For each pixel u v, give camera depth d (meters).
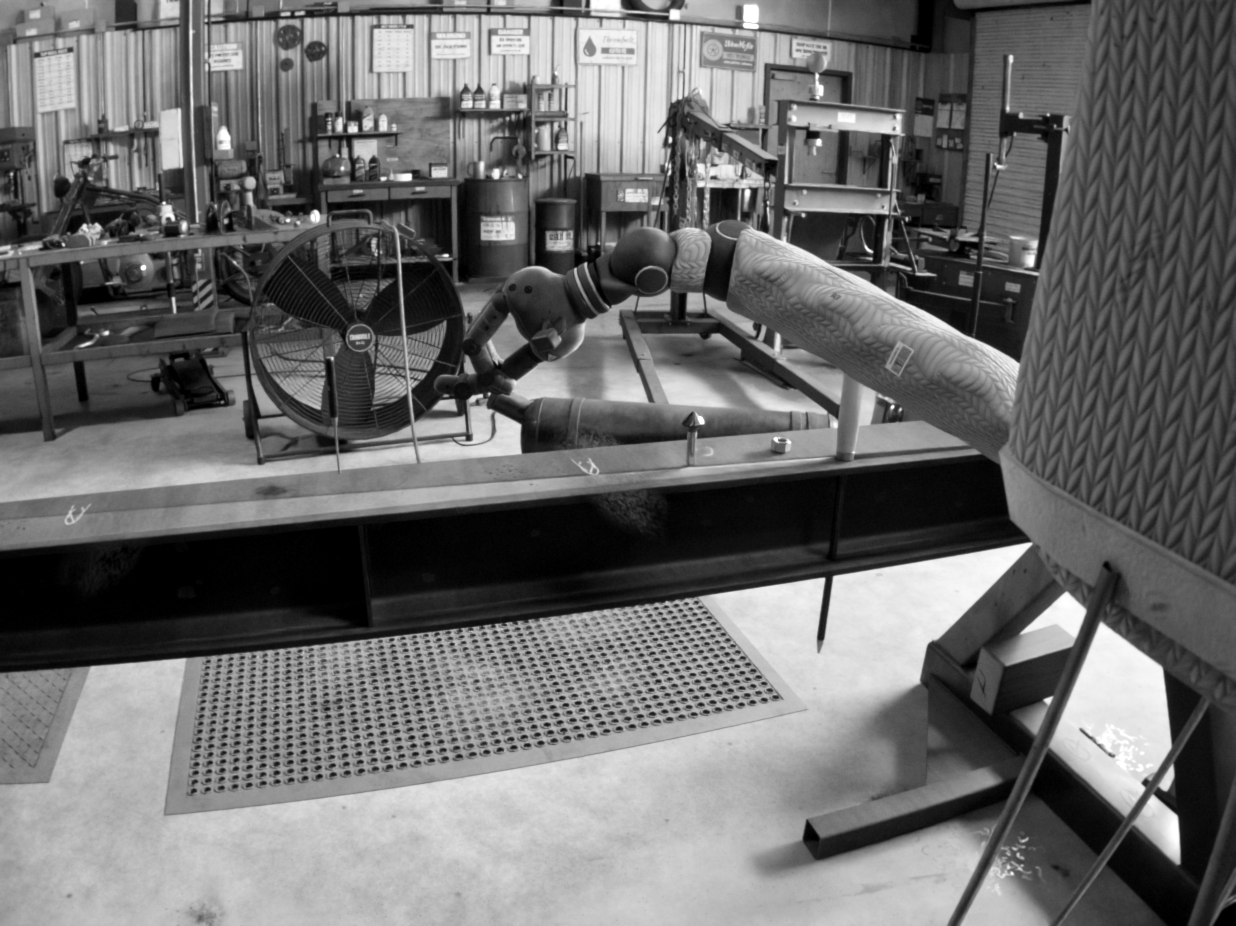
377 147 7.572
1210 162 0.185
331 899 1.489
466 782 1.823
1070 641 1.860
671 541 1.199
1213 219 0.187
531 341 0.932
